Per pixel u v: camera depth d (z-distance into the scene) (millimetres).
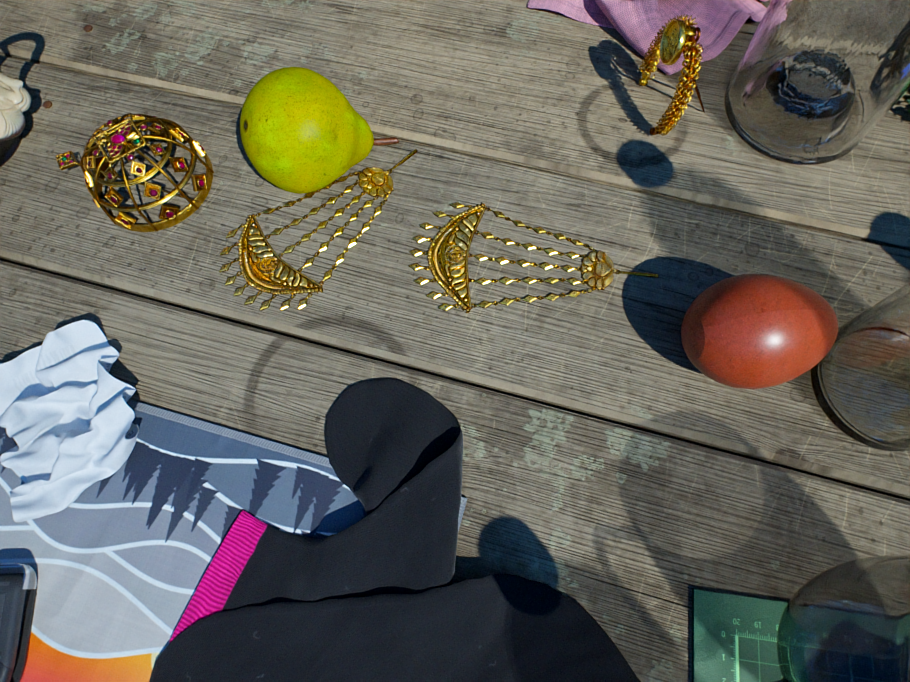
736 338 270
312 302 341
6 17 430
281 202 366
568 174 373
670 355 323
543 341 328
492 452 307
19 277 352
